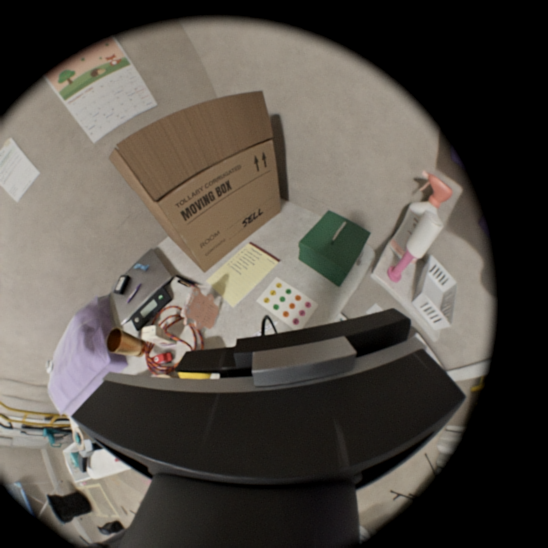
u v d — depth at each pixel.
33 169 0.220
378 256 0.430
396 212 0.264
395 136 0.110
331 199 0.464
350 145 0.245
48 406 0.876
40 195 0.301
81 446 0.361
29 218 0.314
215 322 0.480
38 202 0.309
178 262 0.649
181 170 0.296
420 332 0.353
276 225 0.568
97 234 0.559
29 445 0.919
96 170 0.393
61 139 0.224
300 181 0.521
